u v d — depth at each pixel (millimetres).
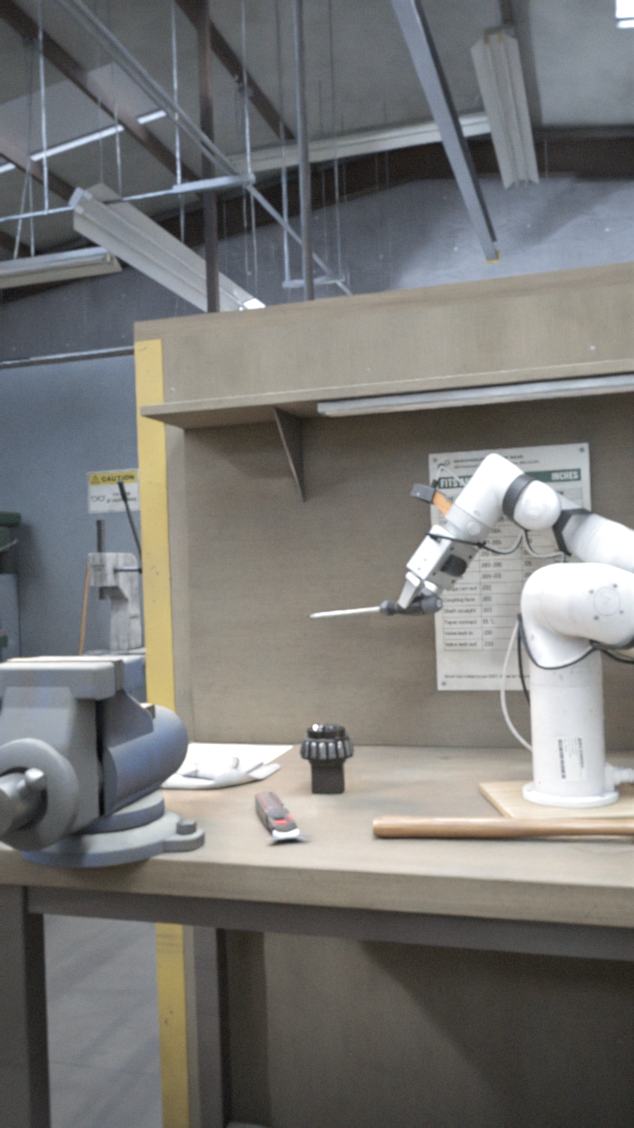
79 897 1180
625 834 1089
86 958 3037
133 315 10756
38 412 5828
